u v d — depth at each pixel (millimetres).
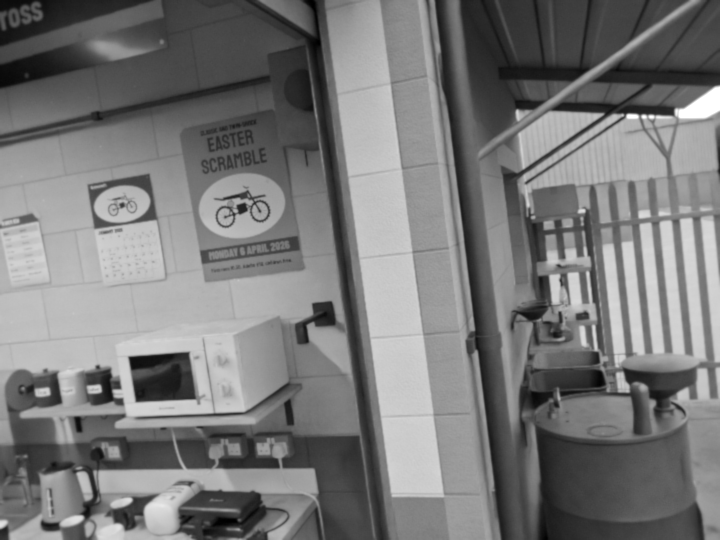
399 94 1685
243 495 2253
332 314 2341
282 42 2292
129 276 2594
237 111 2375
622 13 2602
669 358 2437
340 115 1739
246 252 2424
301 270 2368
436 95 1756
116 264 2607
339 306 2339
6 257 2772
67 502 2449
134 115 2508
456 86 1733
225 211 2432
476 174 1756
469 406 1731
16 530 2486
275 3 1495
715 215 5153
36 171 2679
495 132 3343
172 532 2255
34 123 2654
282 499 2431
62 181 2645
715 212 5115
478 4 2640
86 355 2707
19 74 2642
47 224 2692
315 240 2338
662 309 5348
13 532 2472
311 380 2406
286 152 2334
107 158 2567
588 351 3554
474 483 1741
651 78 3721
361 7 1690
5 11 2627
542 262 5440
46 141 2647
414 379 1760
